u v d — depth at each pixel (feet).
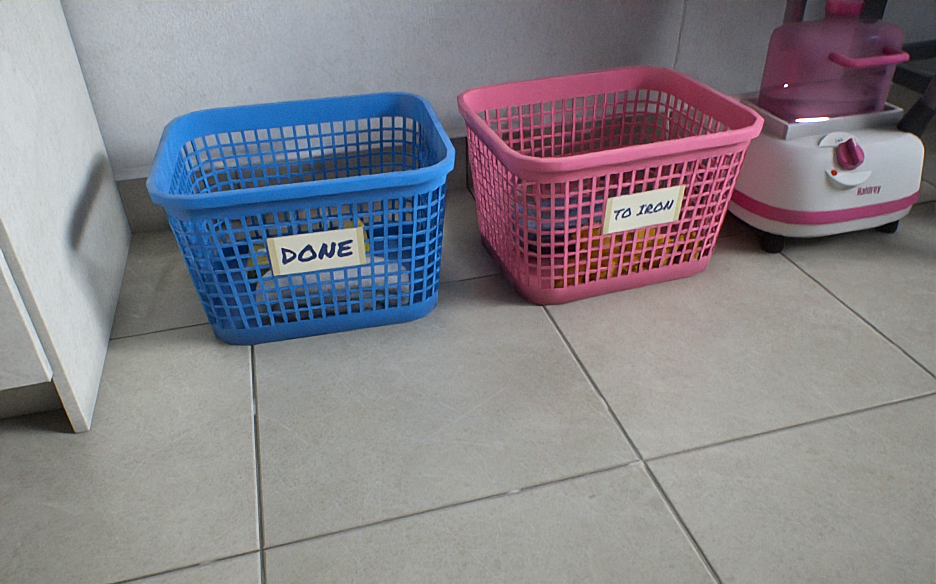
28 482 2.560
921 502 2.399
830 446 2.613
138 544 2.333
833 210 3.510
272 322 3.121
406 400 2.865
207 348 3.170
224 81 3.769
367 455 2.628
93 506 2.465
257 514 2.421
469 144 3.559
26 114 2.649
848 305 3.325
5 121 2.434
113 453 2.666
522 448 2.639
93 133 3.555
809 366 2.979
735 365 2.995
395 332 3.234
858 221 3.594
